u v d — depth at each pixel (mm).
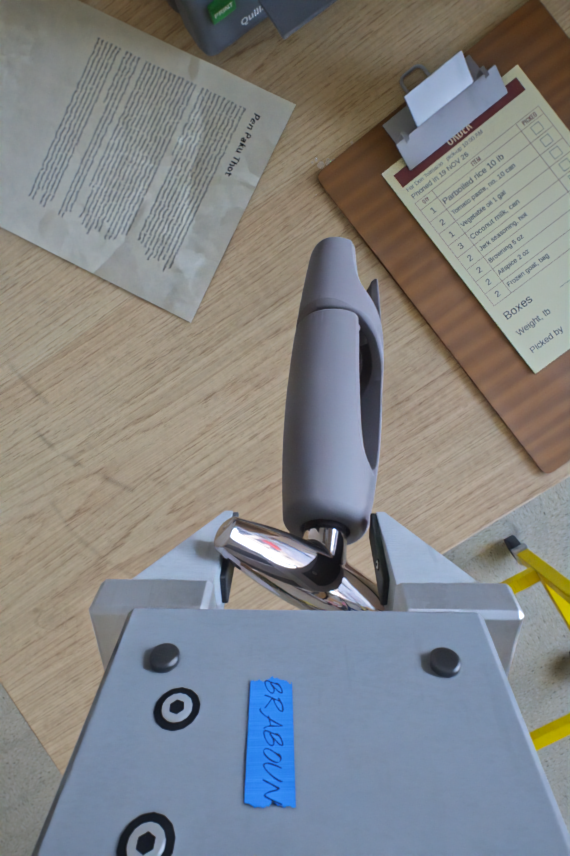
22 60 459
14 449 481
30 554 485
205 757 85
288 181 448
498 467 447
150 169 456
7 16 458
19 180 466
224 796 80
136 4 451
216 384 463
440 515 453
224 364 461
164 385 467
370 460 198
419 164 435
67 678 489
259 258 454
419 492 454
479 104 424
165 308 461
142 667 101
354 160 440
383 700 94
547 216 429
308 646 105
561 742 1312
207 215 454
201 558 148
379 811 78
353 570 172
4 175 466
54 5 455
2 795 1442
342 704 93
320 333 212
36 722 494
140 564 477
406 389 450
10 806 1442
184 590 129
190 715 91
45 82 459
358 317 226
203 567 144
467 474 450
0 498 485
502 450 446
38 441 479
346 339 211
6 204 468
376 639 106
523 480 446
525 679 1311
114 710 93
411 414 451
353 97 440
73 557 482
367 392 228
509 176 430
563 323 433
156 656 101
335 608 162
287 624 110
